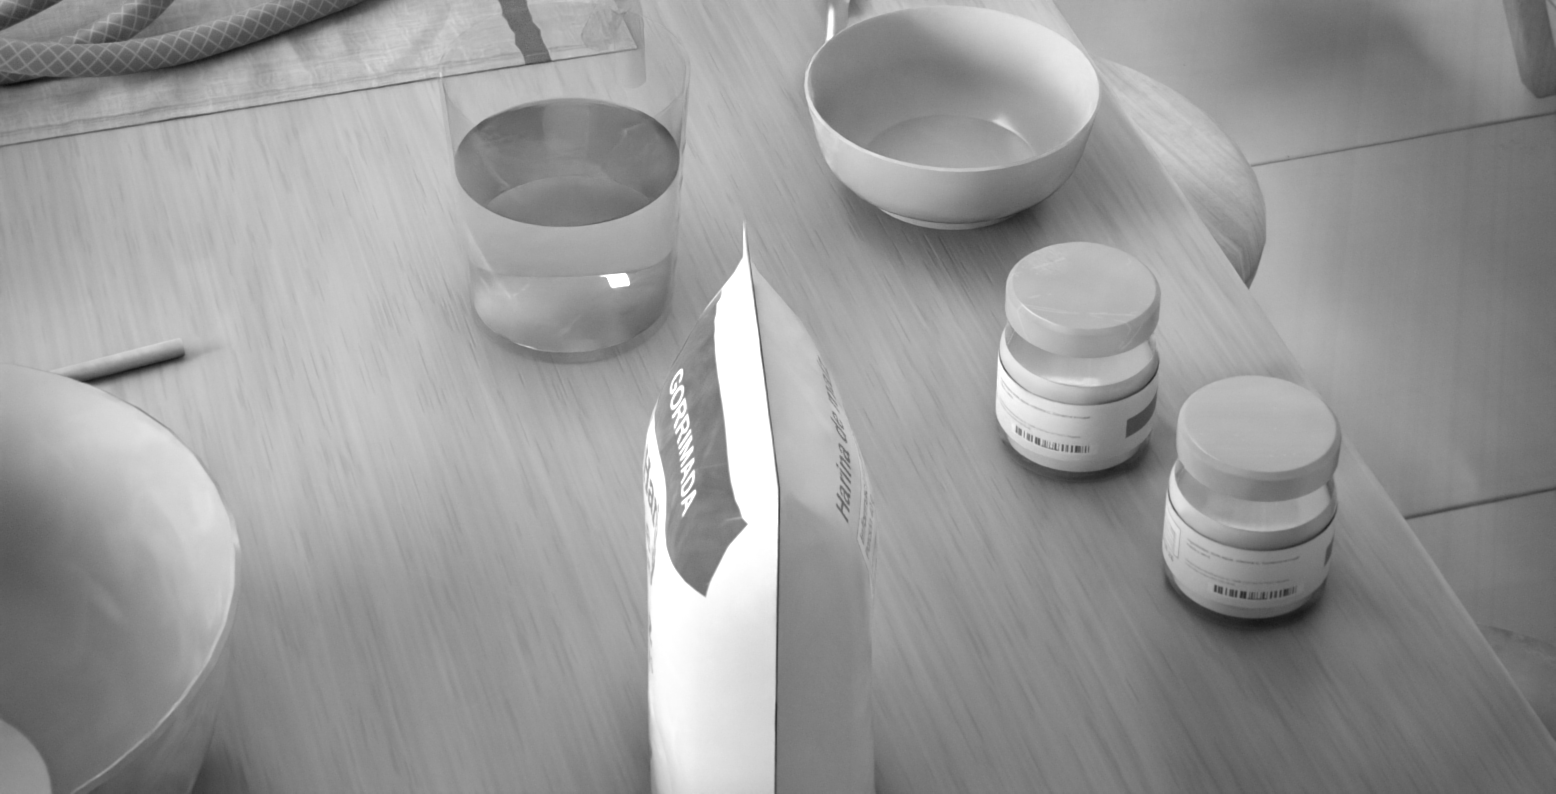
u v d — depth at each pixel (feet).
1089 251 4.253
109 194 4.760
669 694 3.479
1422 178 9.835
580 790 3.835
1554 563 8.511
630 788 3.837
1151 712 3.928
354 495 4.243
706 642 3.388
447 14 5.119
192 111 4.917
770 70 4.998
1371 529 4.180
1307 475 3.922
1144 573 4.118
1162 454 4.296
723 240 4.664
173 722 3.466
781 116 4.903
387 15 5.117
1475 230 9.632
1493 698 3.943
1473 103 10.139
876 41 4.847
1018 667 3.990
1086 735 3.899
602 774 3.855
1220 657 4.001
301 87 4.965
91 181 4.786
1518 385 9.076
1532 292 9.400
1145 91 6.465
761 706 3.417
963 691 3.958
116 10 5.031
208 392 4.408
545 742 3.896
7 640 3.952
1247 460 3.930
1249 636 4.029
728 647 3.383
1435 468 8.807
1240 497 3.932
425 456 4.303
